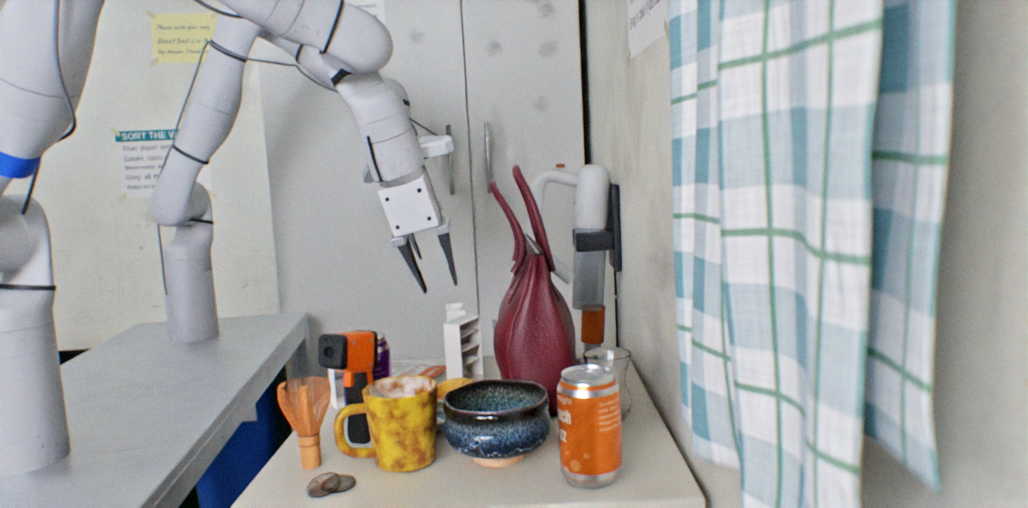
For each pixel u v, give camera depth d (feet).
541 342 3.084
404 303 6.036
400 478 2.591
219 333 5.149
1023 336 0.852
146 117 7.487
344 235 5.969
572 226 5.942
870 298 0.905
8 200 2.835
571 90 5.805
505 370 3.129
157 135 7.506
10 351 2.802
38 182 7.583
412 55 5.782
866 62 0.741
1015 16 0.839
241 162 7.537
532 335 3.081
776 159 1.004
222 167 7.545
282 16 2.702
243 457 6.804
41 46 2.381
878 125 0.894
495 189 3.323
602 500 2.348
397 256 5.987
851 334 0.789
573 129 5.844
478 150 5.872
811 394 0.866
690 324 1.549
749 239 1.075
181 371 4.204
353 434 2.920
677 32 1.484
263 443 6.788
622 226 4.294
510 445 2.515
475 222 5.945
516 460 2.651
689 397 1.573
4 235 2.759
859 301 0.775
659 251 3.143
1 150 2.531
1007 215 0.868
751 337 1.110
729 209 1.091
